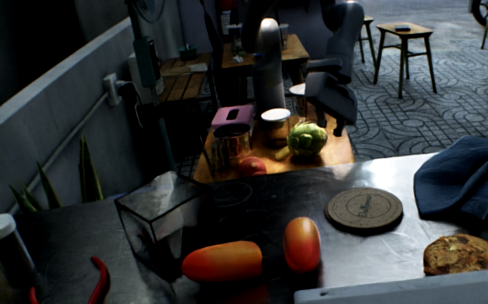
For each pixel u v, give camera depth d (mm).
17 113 1105
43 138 1246
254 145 1331
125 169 1984
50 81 1325
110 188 1775
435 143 2429
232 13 2723
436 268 452
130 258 516
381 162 666
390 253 494
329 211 554
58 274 499
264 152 1286
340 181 628
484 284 326
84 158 970
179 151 2573
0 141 1017
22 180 1112
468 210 521
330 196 597
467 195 531
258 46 1246
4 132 1037
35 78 2745
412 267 472
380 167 654
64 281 488
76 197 1447
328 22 1100
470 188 530
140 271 495
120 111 1978
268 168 1204
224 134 1252
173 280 479
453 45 4250
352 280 463
